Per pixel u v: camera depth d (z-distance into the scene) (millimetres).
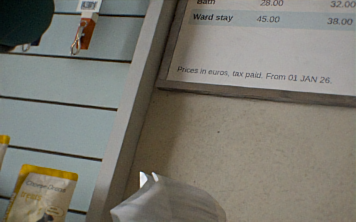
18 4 90
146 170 1098
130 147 1096
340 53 1041
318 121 1019
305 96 1027
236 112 1079
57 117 1189
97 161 1118
